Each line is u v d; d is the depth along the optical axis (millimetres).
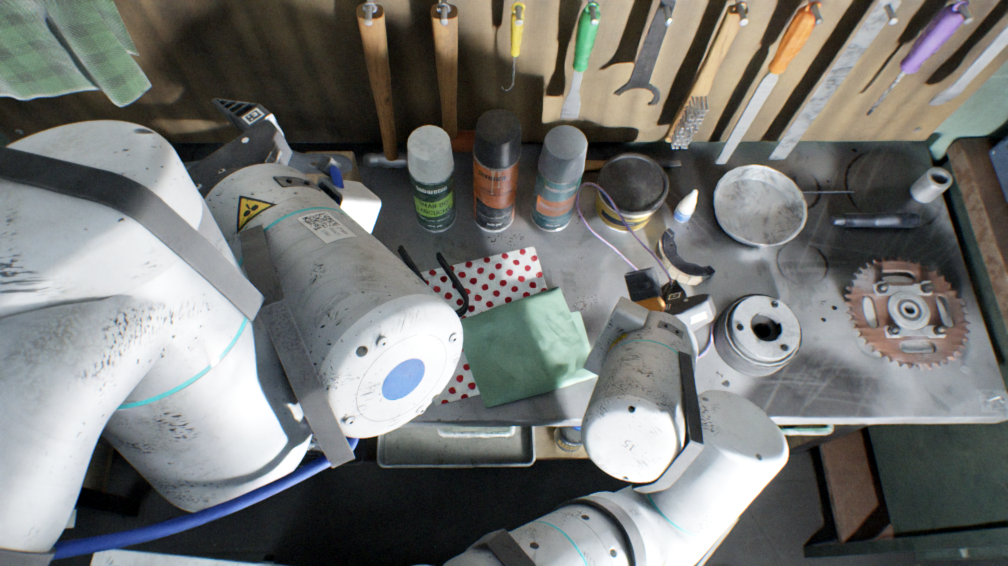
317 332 374
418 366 398
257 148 540
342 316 371
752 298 966
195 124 1057
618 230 1066
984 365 993
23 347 249
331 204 461
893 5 797
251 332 347
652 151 1131
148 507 1704
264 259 372
